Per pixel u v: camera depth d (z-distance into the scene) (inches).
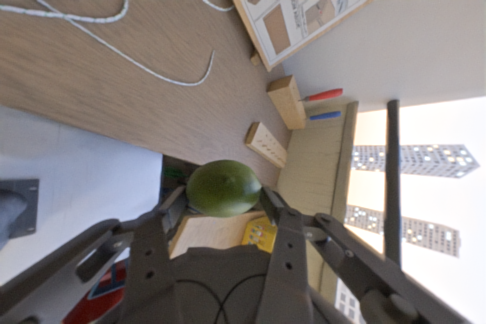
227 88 10.93
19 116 5.57
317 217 2.92
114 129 5.85
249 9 9.83
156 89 6.94
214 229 11.71
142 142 6.72
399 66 15.87
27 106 4.20
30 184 5.87
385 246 14.27
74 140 6.79
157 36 6.70
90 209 7.53
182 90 8.02
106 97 5.54
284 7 9.93
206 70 9.17
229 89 11.13
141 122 6.59
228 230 13.35
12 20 3.86
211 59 9.22
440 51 13.69
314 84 21.07
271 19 10.47
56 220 6.64
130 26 5.86
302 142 24.73
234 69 11.32
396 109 19.63
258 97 14.84
